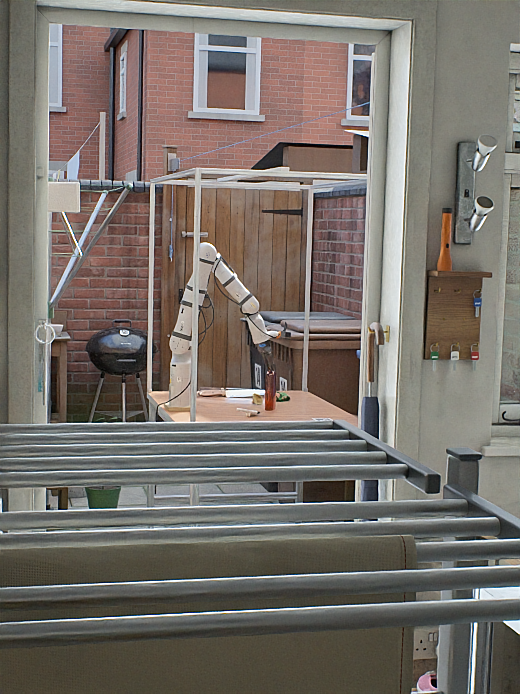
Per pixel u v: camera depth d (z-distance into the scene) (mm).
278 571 830
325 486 6251
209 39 15177
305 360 5872
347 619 709
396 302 3072
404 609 719
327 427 1407
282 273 8353
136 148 16182
